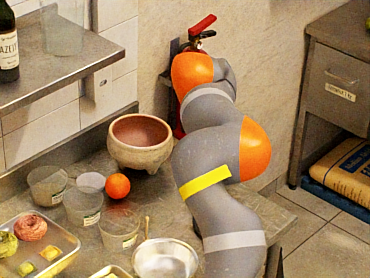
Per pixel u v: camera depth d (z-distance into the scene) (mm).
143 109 2977
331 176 3952
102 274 2301
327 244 3793
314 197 4059
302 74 3773
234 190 2680
